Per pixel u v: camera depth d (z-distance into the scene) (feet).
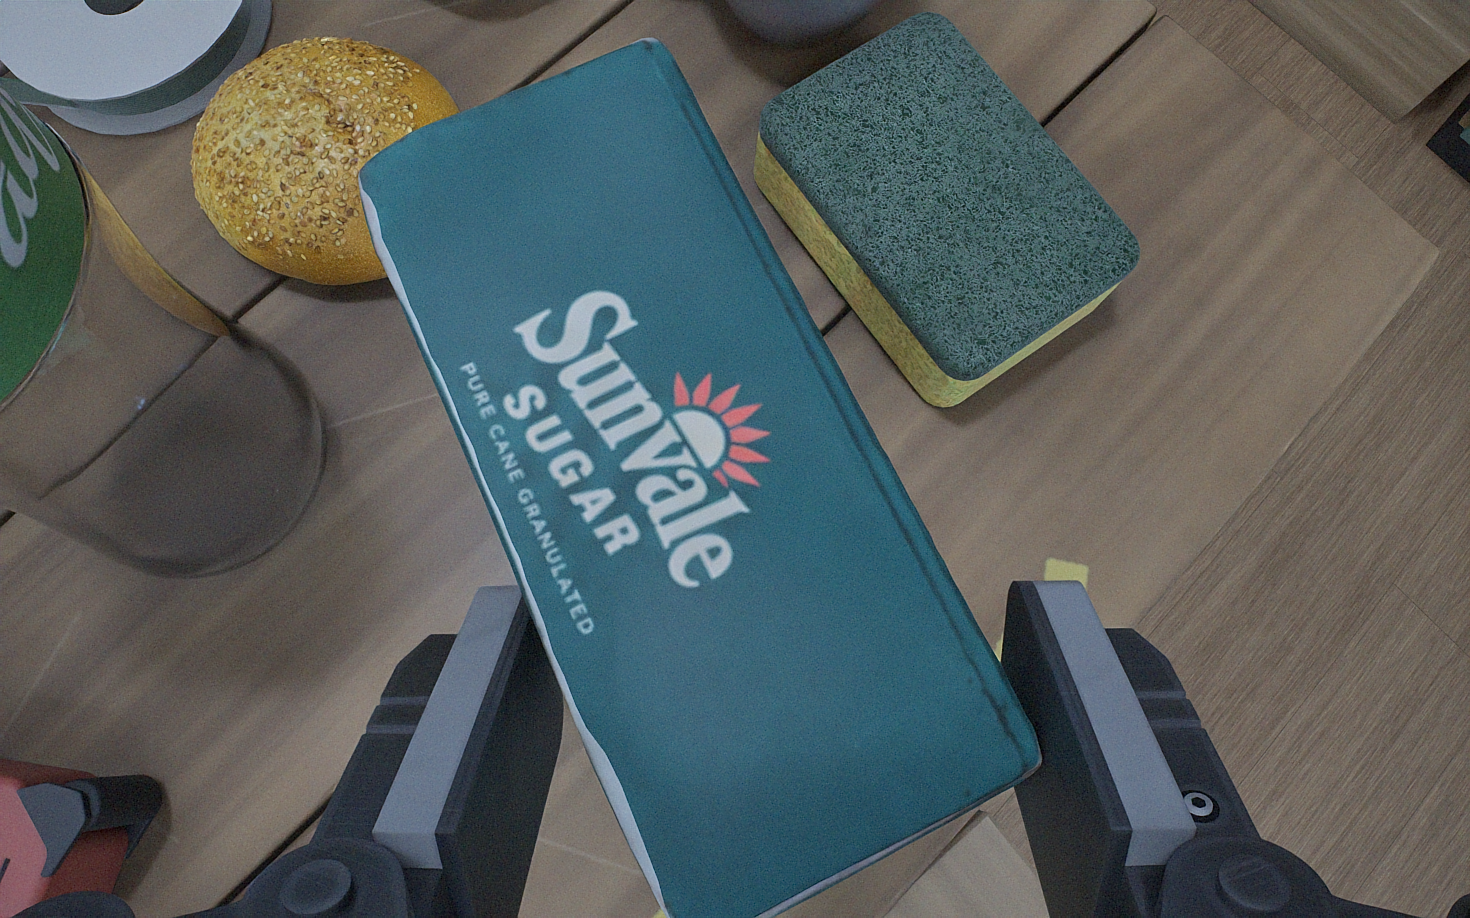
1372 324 1.006
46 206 0.484
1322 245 1.026
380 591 0.892
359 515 0.908
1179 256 1.013
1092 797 0.275
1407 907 3.678
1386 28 4.236
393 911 0.238
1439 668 3.916
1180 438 0.964
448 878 0.271
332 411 0.930
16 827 0.717
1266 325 0.999
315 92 0.880
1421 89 4.313
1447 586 4.004
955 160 0.908
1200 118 1.056
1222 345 0.991
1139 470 0.954
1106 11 1.085
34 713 0.849
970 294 0.876
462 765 0.285
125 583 0.882
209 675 0.866
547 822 0.850
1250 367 0.987
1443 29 4.072
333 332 0.950
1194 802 0.280
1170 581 0.929
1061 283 0.883
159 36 0.948
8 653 0.860
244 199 0.872
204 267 0.959
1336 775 3.792
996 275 0.882
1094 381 0.974
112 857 0.796
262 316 0.950
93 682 0.859
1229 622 3.923
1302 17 4.513
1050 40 1.071
